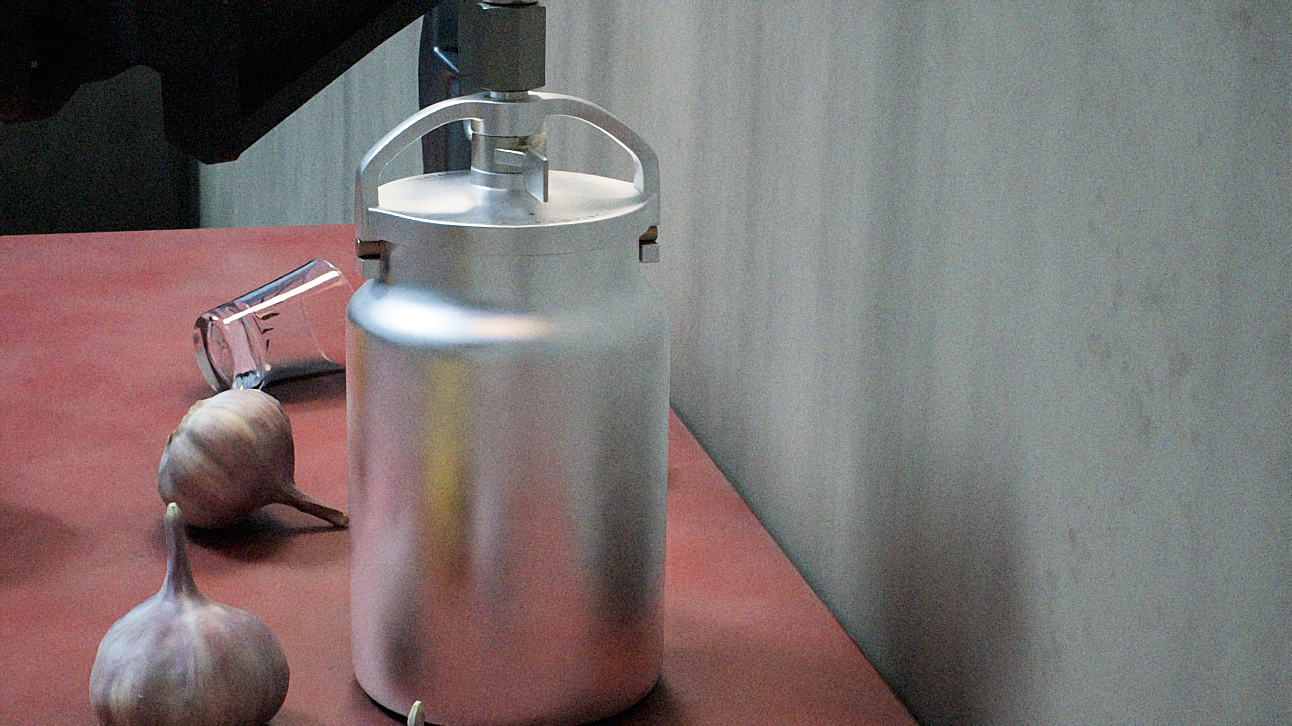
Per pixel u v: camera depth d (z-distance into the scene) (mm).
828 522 829
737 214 924
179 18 371
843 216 799
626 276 706
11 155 4729
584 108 712
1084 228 610
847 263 798
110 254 1227
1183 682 564
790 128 853
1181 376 560
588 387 689
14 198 4756
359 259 706
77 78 448
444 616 704
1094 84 600
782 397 876
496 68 697
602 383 692
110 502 892
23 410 989
